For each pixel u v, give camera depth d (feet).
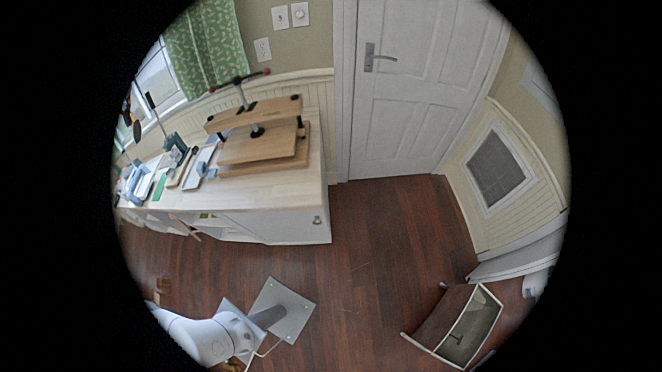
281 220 1.898
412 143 3.464
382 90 2.303
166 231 2.852
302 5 1.040
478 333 1.068
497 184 2.508
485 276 2.015
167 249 2.752
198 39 0.763
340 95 2.297
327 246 3.459
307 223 2.067
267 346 1.871
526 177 1.604
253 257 3.189
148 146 1.890
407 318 2.372
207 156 1.752
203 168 1.466
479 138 2.961
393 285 2.887
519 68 1.050
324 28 1.384
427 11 1.056
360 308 2.612
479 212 3.177
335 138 3.136
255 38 1.294
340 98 2.345
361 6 1.126
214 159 1.725
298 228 2.235
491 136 2.538
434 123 2.963
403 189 4.354
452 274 2.849
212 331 0.609
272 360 1.631
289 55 1.647
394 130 3.106
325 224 2.089
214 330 0.642
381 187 4.395
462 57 1.589
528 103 1.199
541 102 0.840
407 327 2.231
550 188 0.948
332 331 2.283
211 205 1.326
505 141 2.113
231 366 1.072
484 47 1.248
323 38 1.510
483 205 3.001
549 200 0.968
